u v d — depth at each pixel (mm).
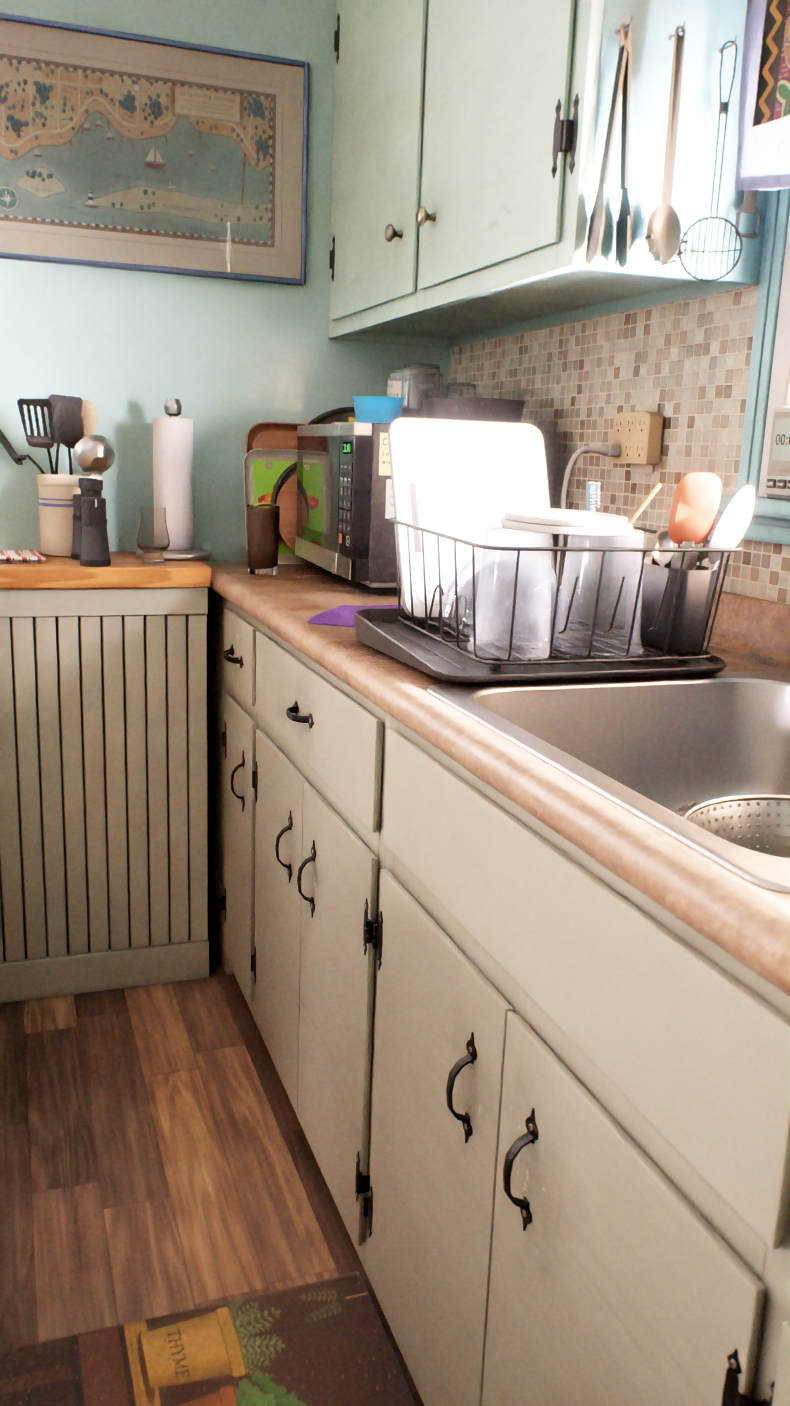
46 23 2197
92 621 2206
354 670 1376
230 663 2210
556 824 874
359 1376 1406
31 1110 1954
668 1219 773
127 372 2421
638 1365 821
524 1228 998
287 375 2540
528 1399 1009
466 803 1092
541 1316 975
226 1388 1380
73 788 2271
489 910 1050
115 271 2366
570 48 1433
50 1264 1590
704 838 777
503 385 2370
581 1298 902
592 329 2008
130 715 2276
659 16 1424
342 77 2328
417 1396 1391
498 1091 1043
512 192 1598
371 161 2176
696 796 1372
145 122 2304
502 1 1602
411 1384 1409
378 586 2042
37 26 2199
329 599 1975
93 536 2160
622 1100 851
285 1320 1492
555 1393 955
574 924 890
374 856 1402
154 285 2399
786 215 1492
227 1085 2053
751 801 1034
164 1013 2304
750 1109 683
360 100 2223
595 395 2008
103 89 2264
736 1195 701
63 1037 2197
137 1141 1878
